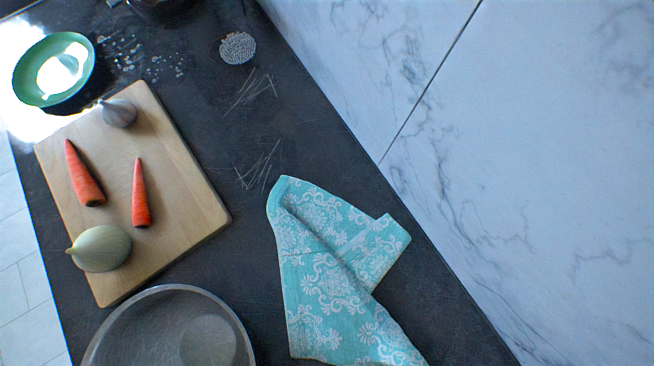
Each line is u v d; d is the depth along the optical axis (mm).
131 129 456
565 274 185
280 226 395
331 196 418
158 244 400
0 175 1516
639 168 113
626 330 165
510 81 144
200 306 378
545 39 118
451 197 268
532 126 147
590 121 120
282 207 396
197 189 419
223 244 415
